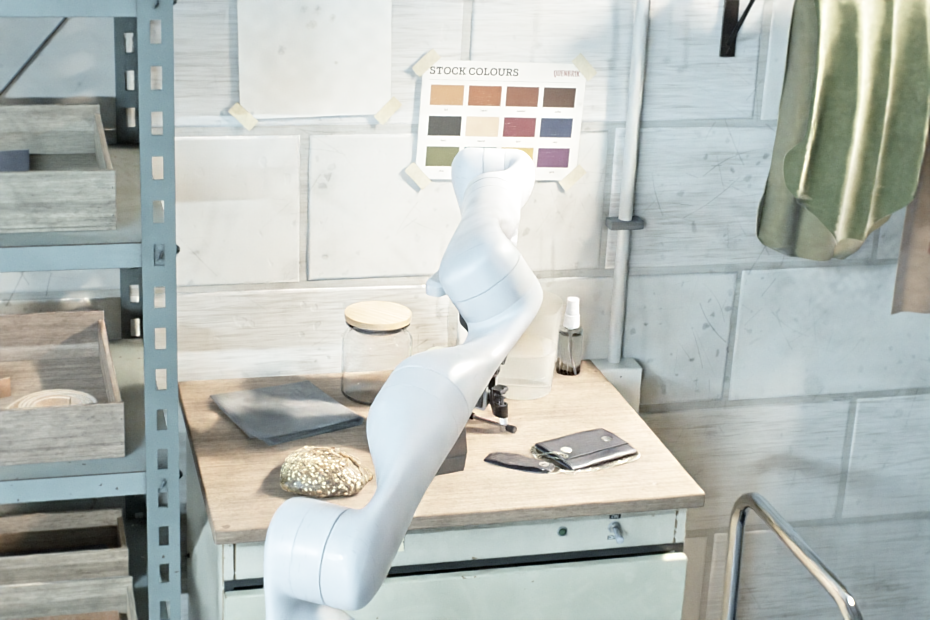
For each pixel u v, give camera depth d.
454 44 2.361
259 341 2.438
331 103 2.342
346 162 2.380
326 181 2.382
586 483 2.171
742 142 2.523
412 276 2.466
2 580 2.233
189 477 2.425
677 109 2.479
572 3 2.383
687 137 2.498
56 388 2.189
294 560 1.532
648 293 2.570
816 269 2.630
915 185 2.386
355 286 2.449
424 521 2.071
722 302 2.607
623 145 2.476
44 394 2.102
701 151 2.511
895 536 2.845
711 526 2.745
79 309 2.355
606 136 2.465
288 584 1.544
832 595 2.222
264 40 2.289
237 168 2.343
